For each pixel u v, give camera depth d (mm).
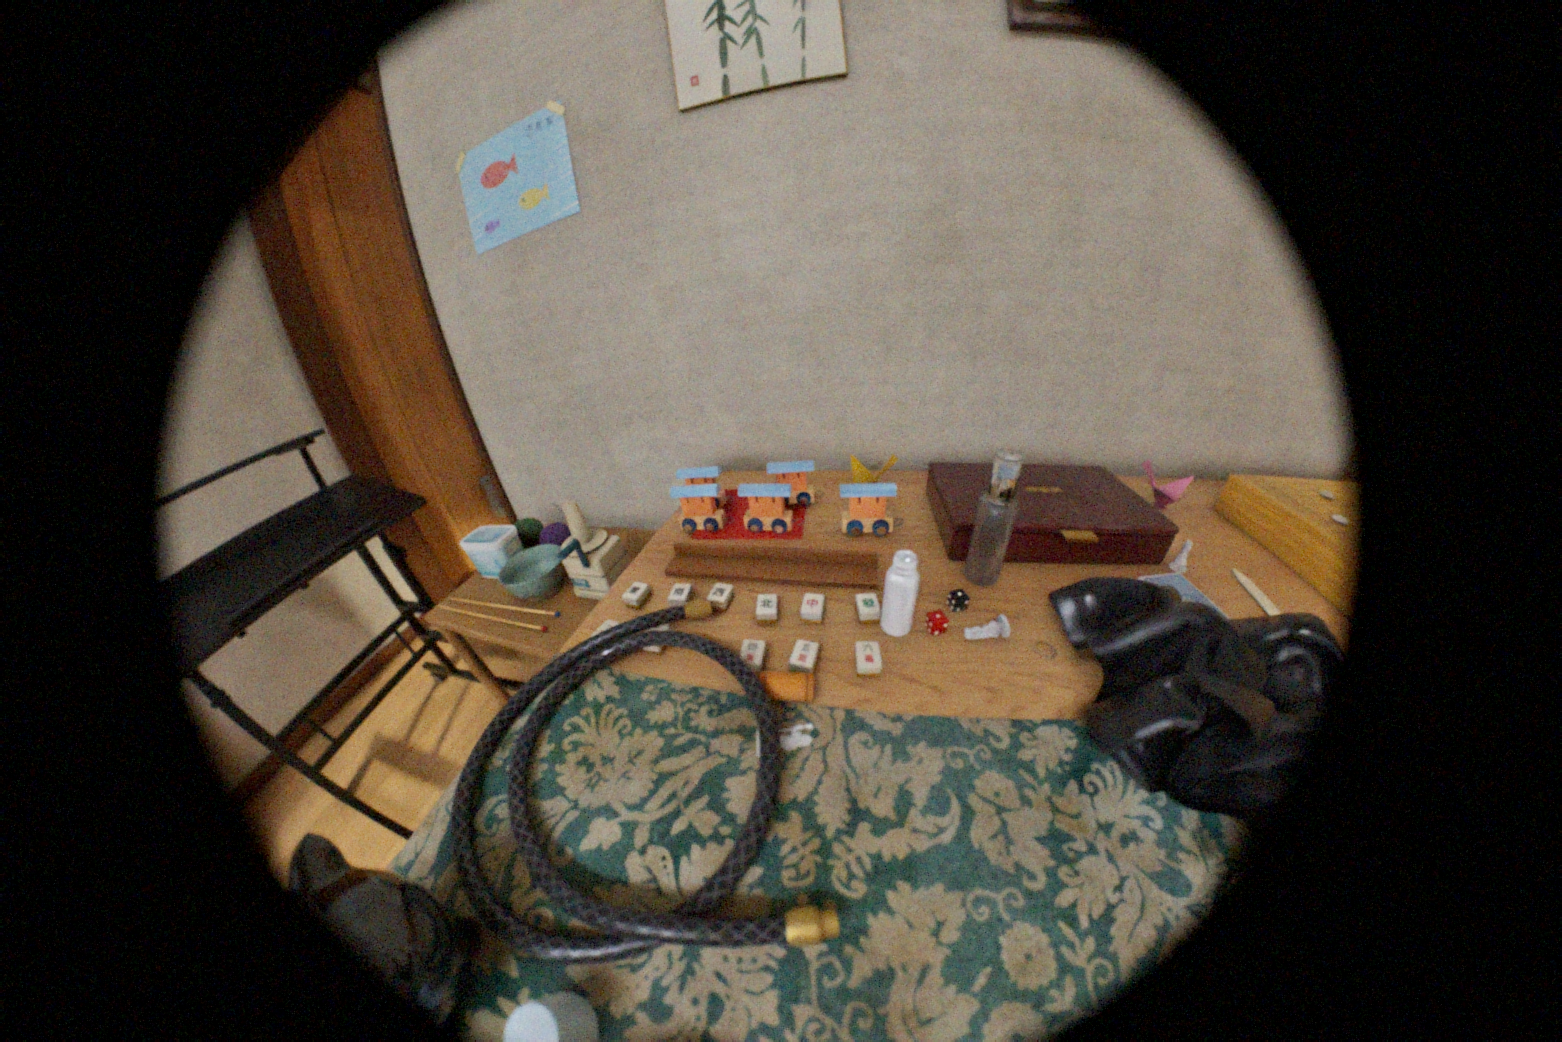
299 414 941
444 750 935
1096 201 360
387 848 655
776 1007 115
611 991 121
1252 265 315
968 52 306
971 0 265
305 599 976
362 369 1148
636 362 656
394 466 1325
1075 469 449
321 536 564
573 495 871
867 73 351
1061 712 226
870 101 371
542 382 724
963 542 381
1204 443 466
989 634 294
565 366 692
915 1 283
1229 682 137
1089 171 342
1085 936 112
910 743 231
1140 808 155
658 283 572
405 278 1250
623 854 184
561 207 526
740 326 583
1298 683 143
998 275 452
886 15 302
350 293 1044
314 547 537
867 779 214
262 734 449
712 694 287
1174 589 243
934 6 282
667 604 391
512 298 636
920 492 549
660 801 214
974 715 240
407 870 160
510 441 831
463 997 107
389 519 661
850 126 395
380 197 1049
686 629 356
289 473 925
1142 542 324
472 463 1718
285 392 884
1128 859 135
